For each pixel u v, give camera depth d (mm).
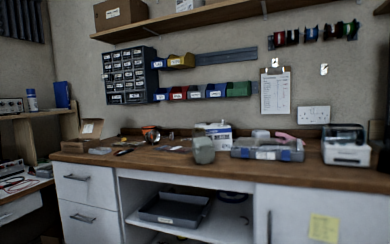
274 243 662
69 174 1019
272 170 662
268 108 1108
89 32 1549
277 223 649
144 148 1062
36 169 1242
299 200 614
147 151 998
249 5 951
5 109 1227
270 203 649
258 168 688
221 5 948
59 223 1594
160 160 842
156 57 1233
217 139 926
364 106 960
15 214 989
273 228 657
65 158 1001
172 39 1293
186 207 1024
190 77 1283
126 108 1512
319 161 715
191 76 1279
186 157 863
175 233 853
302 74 1043
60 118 1752
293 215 627
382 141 915
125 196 962
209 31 1196
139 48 1260
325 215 591
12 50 1462
